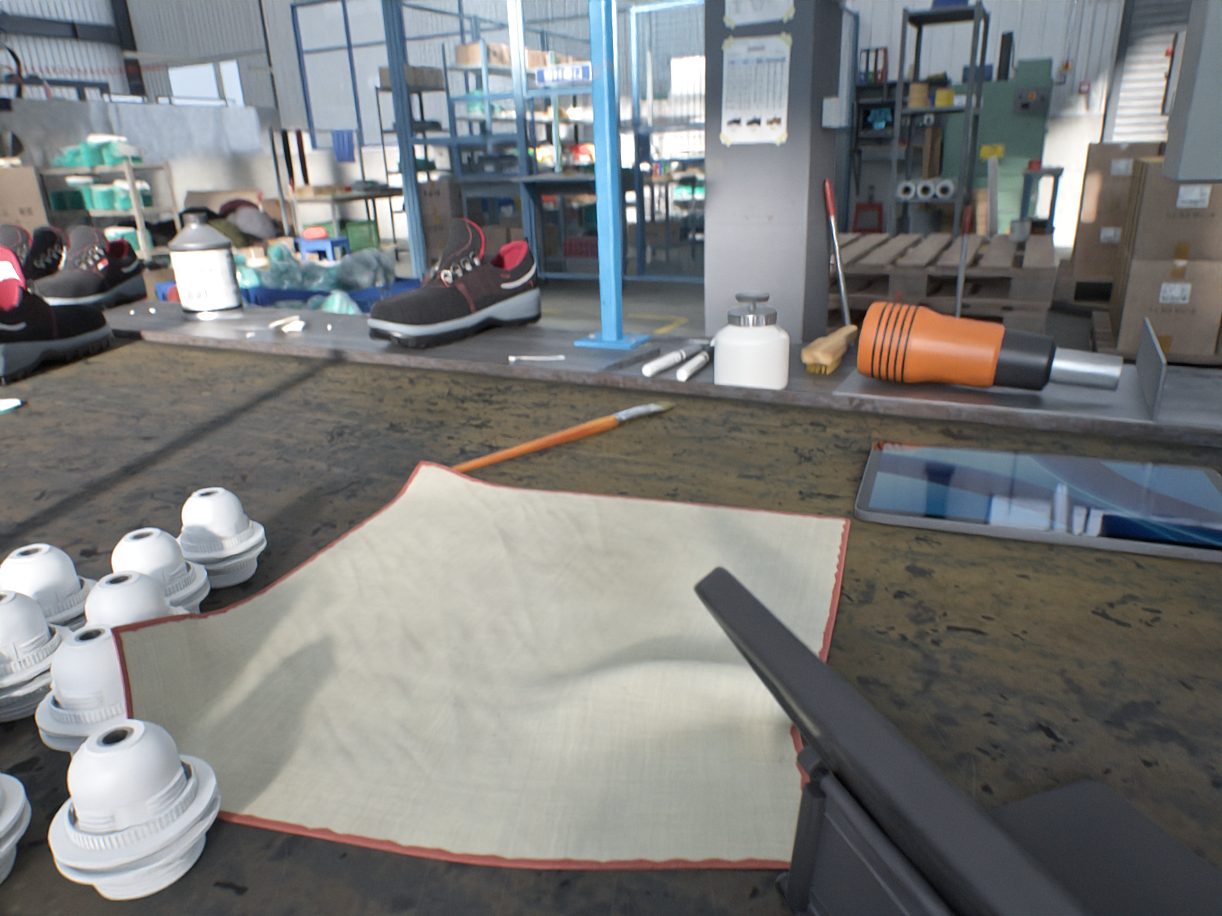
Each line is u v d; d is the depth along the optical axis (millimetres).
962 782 351
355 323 1433
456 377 1046
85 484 731
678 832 329
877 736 168
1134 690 405
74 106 9851
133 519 653
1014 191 7764
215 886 314
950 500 607
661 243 7943
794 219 2647
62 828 308
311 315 1528
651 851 321
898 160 8751
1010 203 7810
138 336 1375
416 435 828
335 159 12202
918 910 229
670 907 298
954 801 149
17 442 856
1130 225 3691
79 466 777
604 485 684
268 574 555
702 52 9316
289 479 724
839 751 179
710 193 2745
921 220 6094
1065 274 5161
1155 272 3412
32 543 617
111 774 296
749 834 327
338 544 592
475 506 649
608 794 350
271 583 543
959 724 386
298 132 8178
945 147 7914
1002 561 535
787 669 194
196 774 327
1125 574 513
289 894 310
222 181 11704
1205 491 607
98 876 295
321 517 643
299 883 314
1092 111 7866
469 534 600
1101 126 7856
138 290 1783
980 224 6397
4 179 5740
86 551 600
